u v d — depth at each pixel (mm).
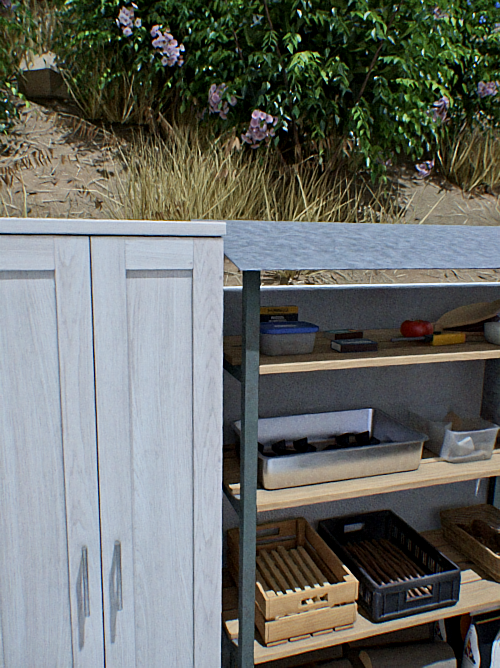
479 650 1871
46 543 1250
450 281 3016
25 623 1266
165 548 1345
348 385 1939
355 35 2924
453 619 2067
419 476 1588
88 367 1205
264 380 1834
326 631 1574
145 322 1235
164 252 1214
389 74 3092
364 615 1657
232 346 1579
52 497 1236
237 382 1805
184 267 1234
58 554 1263
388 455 1578
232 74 3112
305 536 1905
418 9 3005
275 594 1513
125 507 1286
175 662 1408
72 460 1228
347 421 1858
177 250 1223
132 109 3674
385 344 1641
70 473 1232
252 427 1362
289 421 1789
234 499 1480
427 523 2158
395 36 2816
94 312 1189
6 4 3008
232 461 1673
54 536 1253
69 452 1223
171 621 1384
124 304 1206
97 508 1265
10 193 2822
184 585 1378
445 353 1526
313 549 1867
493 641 1879
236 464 1652
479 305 1917
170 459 1310
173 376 1277
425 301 1981
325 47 3157
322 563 1787
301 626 1542
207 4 3447
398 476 1586
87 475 1245
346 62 3088
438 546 2040
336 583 1693
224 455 1718
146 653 1377
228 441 1830
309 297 1834
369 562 1889
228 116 3172
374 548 1959
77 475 1238
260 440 1765
